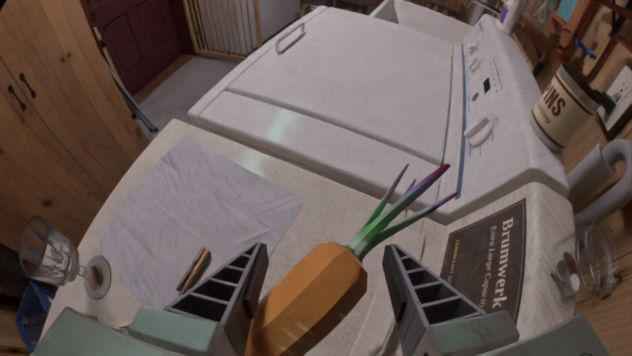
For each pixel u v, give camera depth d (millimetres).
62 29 531
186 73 2020
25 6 293
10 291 567
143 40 1647
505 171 271
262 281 96
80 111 850
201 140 424
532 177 233
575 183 252
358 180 403
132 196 357
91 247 304
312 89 499
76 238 1022
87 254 296
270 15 2108
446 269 298
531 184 216
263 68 536
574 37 281
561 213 189
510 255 202
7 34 279
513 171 254
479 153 352
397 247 100
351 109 472
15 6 252
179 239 328
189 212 351
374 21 730
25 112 519
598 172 203
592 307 173
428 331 53
